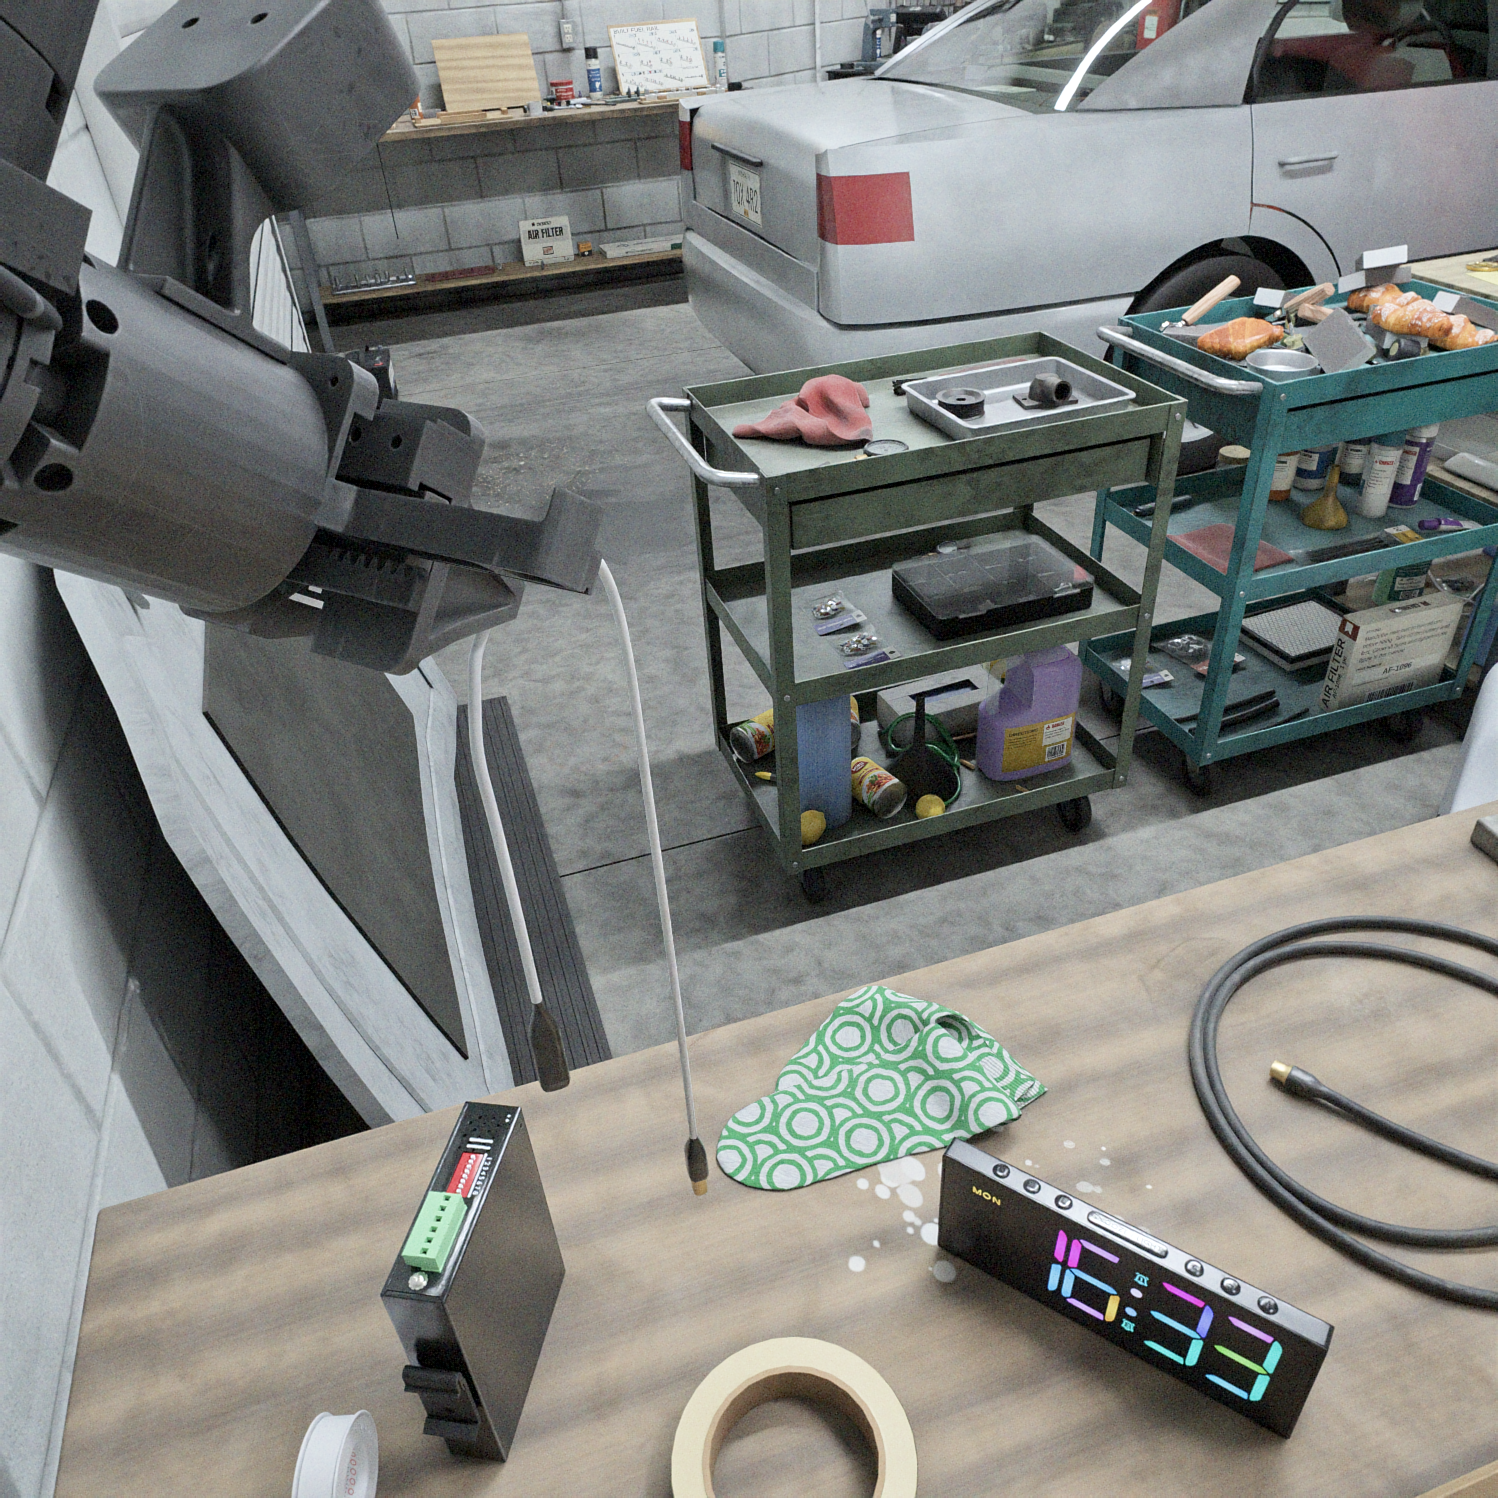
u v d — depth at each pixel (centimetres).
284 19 21.6
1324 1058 72.2
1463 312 199.0
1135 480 183.0
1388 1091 69.9
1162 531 187.7
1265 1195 64.8
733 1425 56.2
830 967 201.2
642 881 222.5
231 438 21.6
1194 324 211.7
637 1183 67.7
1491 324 199.9
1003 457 171.0
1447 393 193.7
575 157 582.6
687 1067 52.7
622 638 39.5
